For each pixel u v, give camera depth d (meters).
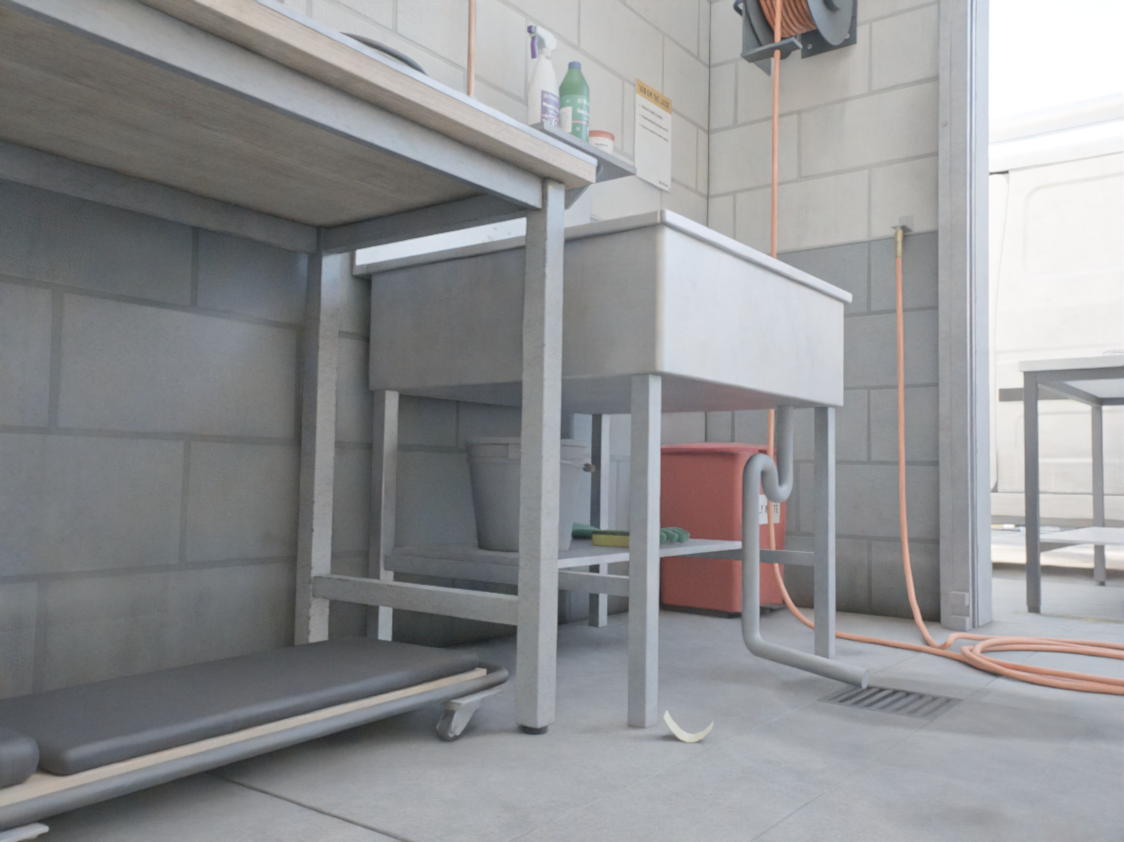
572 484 1.849
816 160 2.969
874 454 2.804
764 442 3.018
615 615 2.669
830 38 2.739
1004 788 1.229
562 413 2.515
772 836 1.043
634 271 1.530
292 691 1.235
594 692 1.713
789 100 3.038
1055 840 1.057
